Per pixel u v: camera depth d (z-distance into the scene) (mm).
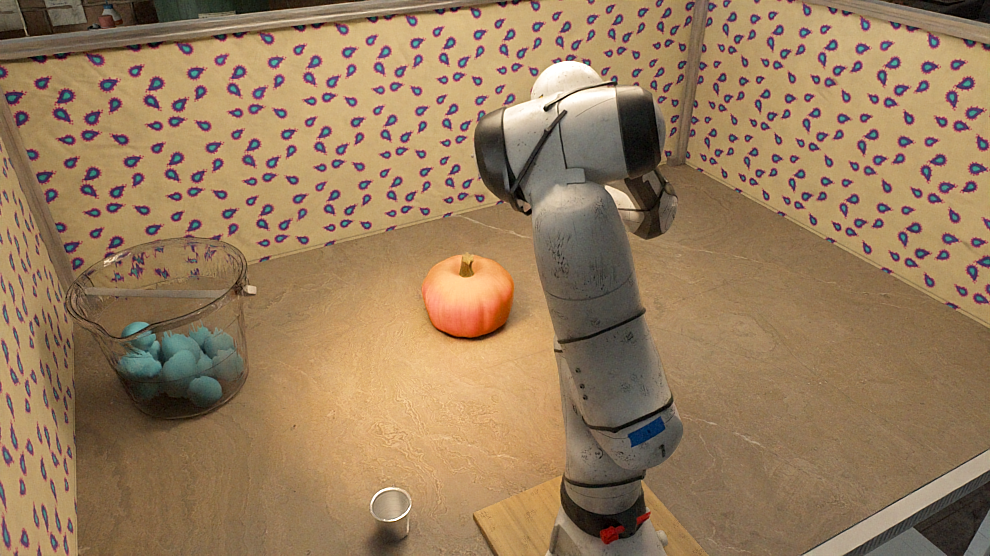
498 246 1923
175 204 1687
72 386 1434
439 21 1775
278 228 1840
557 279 773
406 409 1389
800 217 2003
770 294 1720
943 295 1679
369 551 1118
